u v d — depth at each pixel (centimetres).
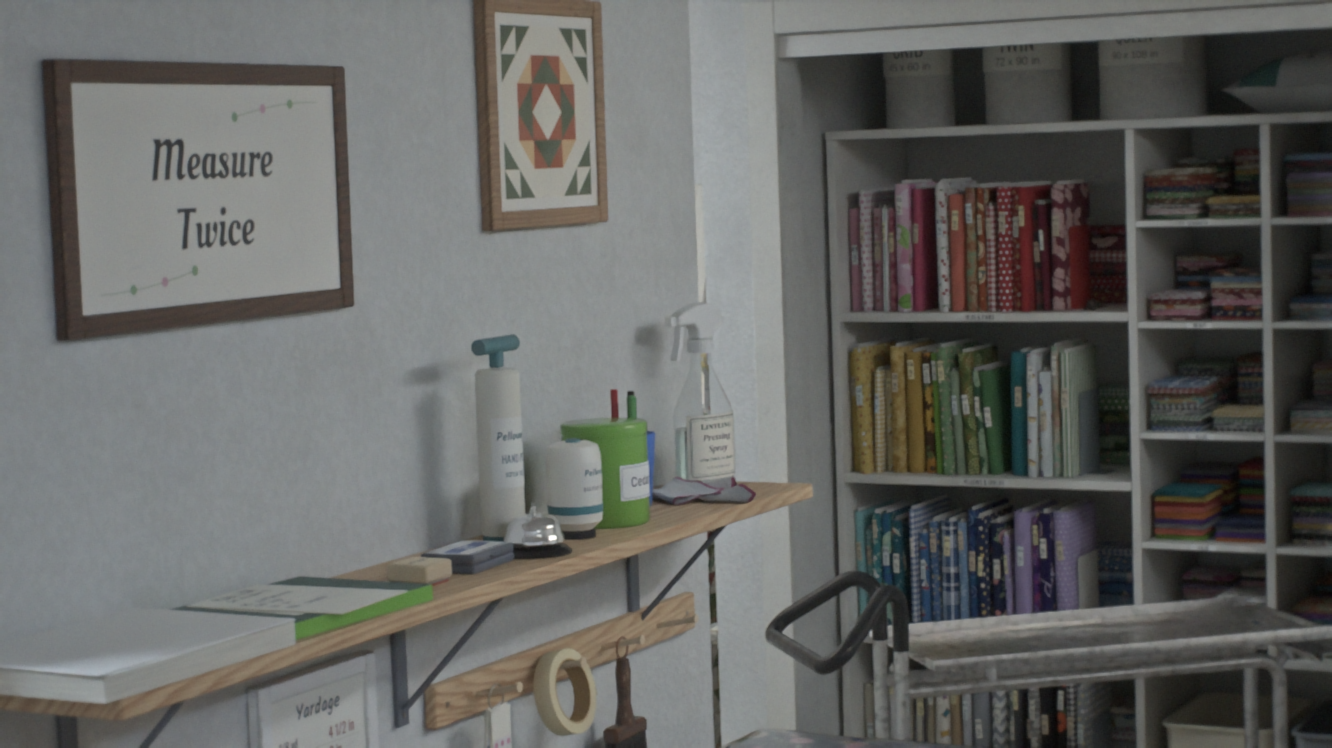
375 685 278.6
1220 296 497.2
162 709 249.4
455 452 296.0
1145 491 506.6
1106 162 543.3
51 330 234.7
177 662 220.2
